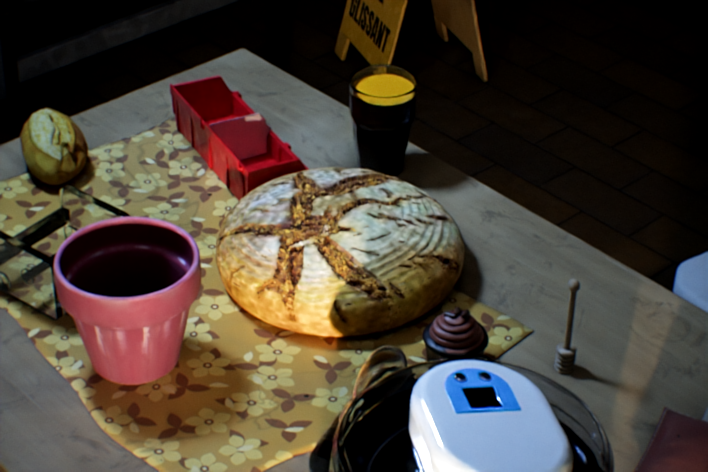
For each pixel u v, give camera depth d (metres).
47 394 1.511
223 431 1.472
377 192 1.687
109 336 1.471
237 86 2.028
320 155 1.890
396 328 1.609
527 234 1.758
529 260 1.716
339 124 1.952
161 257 1.552
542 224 1.775
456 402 1.130
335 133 1.934
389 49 3.530
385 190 1.697
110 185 1.824
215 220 1.767
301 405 1.505
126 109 1.973
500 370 1.172
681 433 1.425
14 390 1.515
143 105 1.982
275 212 1.655
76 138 1.816
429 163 1.879
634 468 1.440
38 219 1.762
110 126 1.938
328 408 1.502
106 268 1.555
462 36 3.698
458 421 1.112
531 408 1.138
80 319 1.459
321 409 1.501
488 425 1.114
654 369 1.562
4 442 1.452
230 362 1.558
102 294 1.562
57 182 1.799
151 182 1.831
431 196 1.819
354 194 1.680
